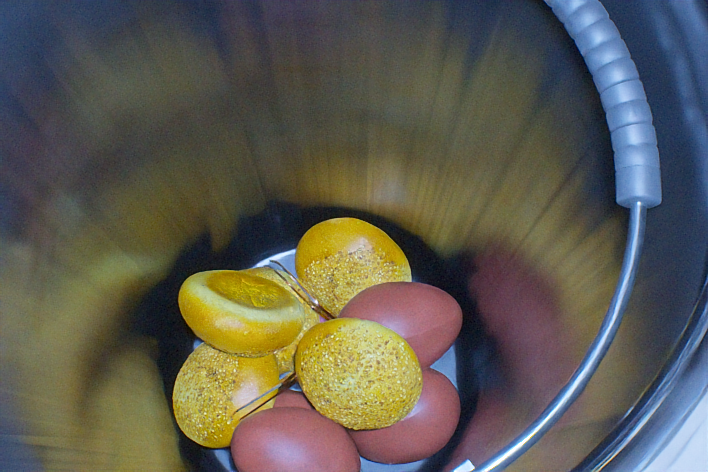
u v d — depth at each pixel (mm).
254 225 625
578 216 351
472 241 526
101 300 475
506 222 453
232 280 594
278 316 569
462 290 606
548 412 236
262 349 566
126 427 475
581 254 352
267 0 371
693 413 167
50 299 404
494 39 343
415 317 575
